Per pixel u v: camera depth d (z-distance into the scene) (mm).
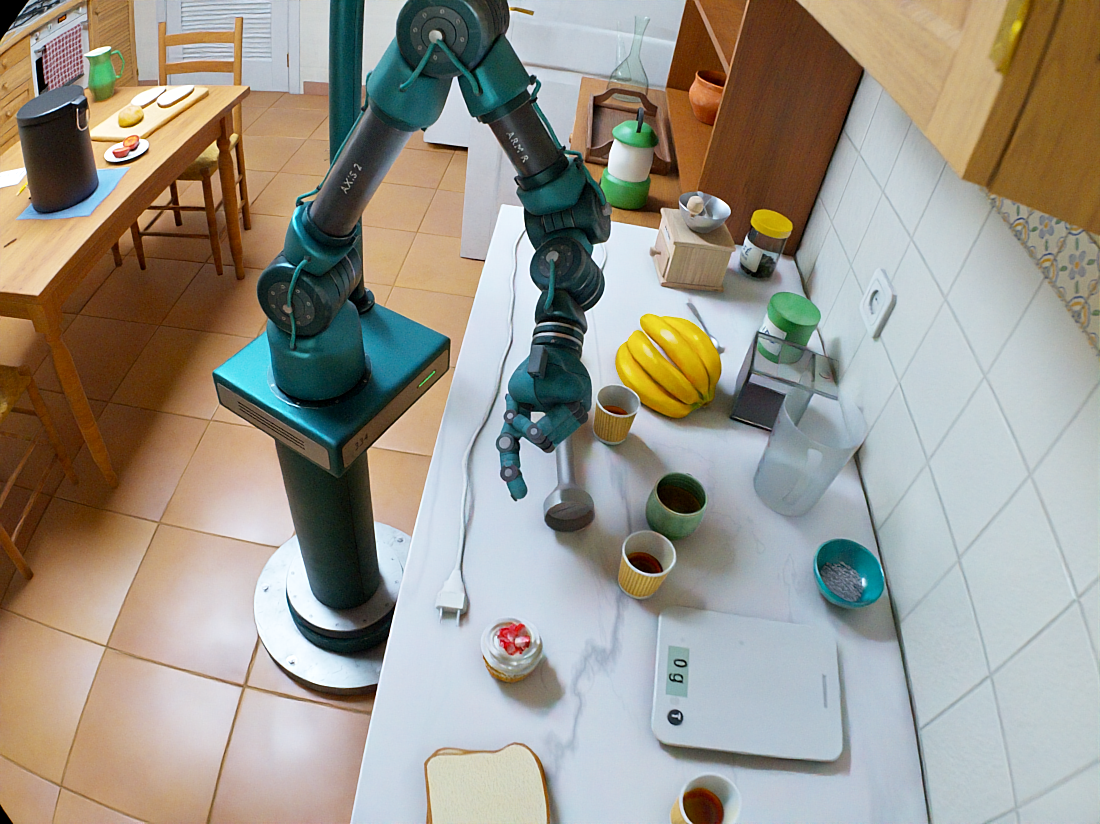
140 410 2025
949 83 346
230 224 2357
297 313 978
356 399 1110
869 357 1058
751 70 1185
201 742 1388
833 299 1228
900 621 844
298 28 3563
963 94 331
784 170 1321
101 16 3055
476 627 770
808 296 1376
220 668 1526
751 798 670
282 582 1673
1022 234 683
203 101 1967
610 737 702
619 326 1186
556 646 769
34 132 1277
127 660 1476
